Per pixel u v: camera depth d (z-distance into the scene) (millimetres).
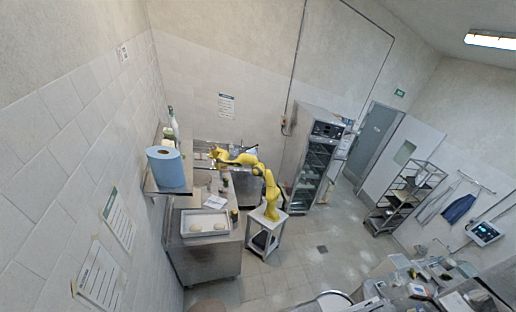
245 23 1923
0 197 356
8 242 362
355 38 2390
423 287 1952
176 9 1694
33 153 432
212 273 1952
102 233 667
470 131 2809
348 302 1875
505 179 2521
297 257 2867
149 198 1209
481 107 2674
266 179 1895
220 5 1774
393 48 2656
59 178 500
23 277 383
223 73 2149
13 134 391
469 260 2962
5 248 356
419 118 3457
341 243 3433
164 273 1378
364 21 2294
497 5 1378
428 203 3405
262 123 2731
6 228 361
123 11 1076
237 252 1841
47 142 473
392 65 2831
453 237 3133
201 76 2095
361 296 1862
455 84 2923
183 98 2178
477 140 2746
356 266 3136
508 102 2434
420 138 3366
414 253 3776
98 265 624
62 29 566
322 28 2189
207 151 2610
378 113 4422
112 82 856
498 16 1493
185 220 1658
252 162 1808
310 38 2216
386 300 1329
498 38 1689
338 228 3728
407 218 3846
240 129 2676
